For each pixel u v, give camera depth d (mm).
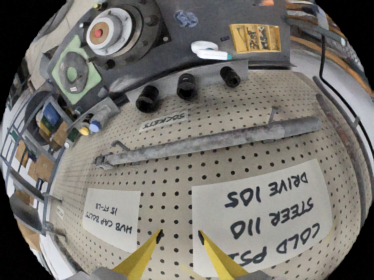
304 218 102
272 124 167
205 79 361
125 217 191
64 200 270
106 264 122
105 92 546
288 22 186
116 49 242
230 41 388
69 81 414
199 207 175
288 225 110
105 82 517
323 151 142
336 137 135
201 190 191
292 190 138
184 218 169
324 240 51
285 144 188
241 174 186
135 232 169
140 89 379
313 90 244
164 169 235
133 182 236
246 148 211
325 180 113
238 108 279
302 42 437
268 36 306
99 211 211
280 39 307
